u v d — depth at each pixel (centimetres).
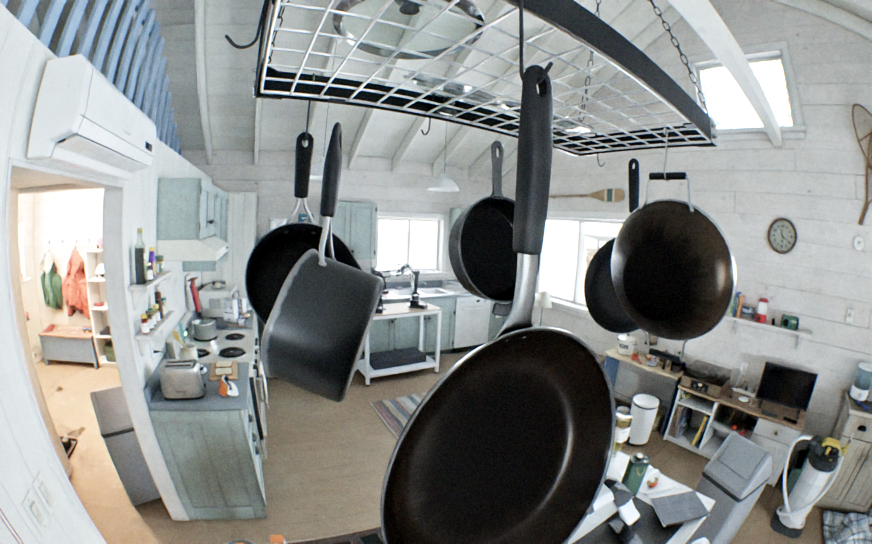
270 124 366.9
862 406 91.5
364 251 456.9
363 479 226.8
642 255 58.4
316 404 333.6
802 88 153.1
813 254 167.3
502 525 28.8
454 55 326.4
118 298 122.7
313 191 445.9
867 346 109.8
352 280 37.7
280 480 209.0
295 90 52.2
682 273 51.5
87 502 106.2
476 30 32.2
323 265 37.7
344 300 35.4
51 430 114.1
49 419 115.9
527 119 24.2
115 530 100.4
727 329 245.1
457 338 504.0
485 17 279.0
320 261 37.8
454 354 508.6
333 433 285.0
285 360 33.4
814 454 103.2
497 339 25.4
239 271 349.8
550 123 25.1
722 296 48.7
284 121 369.0
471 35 33.1
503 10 257.3
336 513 186.2
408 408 343.6
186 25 204.8
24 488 23.0
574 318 426.2
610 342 373.8
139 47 151.3
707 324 52.1
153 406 135.0
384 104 59.7
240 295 352.6
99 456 155.8
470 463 27.9
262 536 150.4
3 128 28.6
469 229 78.8
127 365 126.0
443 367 458.7
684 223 52.2
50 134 45.6
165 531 122.9
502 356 30.2
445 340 497.0
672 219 54.1
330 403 339.6
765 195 208.6
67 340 258.5
